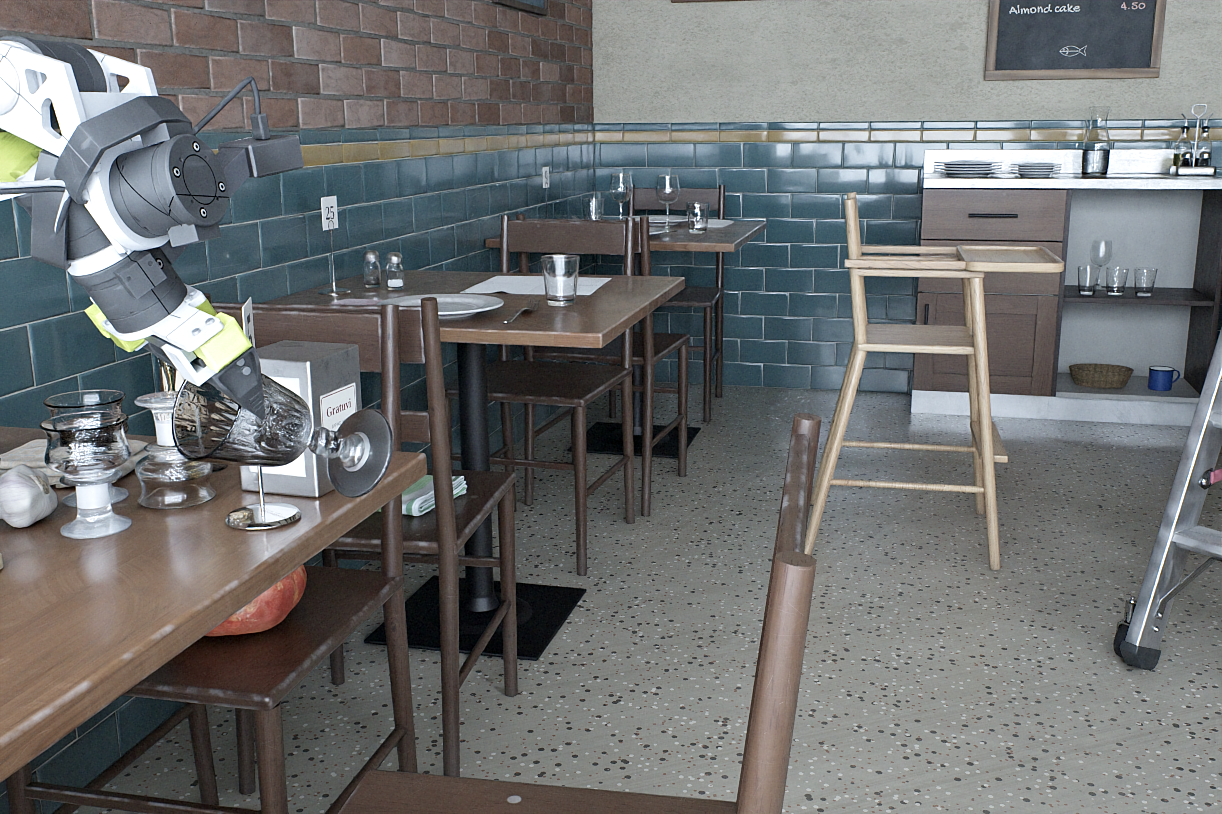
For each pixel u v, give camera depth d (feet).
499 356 11.148
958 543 10.674
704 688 8.002
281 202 8.584
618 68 16.373
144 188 2.373
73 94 2.329
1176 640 8.685
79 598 3.191
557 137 15.001
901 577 9.898
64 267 2.491
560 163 15.176
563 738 7.371
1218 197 14.146
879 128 15.731
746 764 2.528
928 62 15.405
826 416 15.212
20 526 3.718
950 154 15.541
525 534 10.983
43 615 3.084
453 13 11.523
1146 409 14.680
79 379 6.602
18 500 3.658
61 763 6.610
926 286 14.757
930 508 11.628
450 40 11.491
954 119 15.483
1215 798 6.685
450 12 11.449
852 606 9.320
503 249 11.019
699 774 6.957
